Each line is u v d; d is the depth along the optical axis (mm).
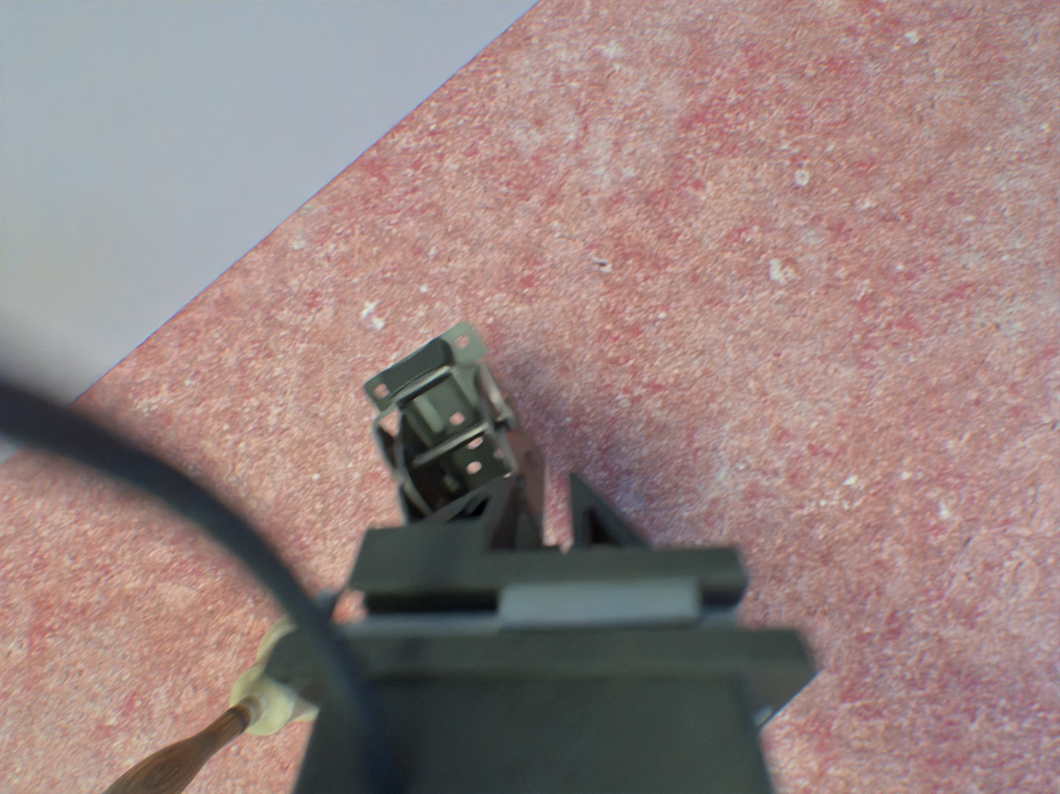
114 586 353
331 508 344
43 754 346
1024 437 307
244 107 281
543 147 355
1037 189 321
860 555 310
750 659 75
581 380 336
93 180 259
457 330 184
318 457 348
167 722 340
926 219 326
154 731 340
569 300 342
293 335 359
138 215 290
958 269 321
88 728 344
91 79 225
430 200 359
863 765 298
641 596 88
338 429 349
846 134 336
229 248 353
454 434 203
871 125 335
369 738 65
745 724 72
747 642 78
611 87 354
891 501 311
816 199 333
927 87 334
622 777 68
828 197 333
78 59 216
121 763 340
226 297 366
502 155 357
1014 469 306
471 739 74
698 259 337
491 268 350
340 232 363
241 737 334
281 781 329
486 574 92
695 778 67
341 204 365
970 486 308
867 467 314
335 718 63
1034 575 300
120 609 351
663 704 75
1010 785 290
